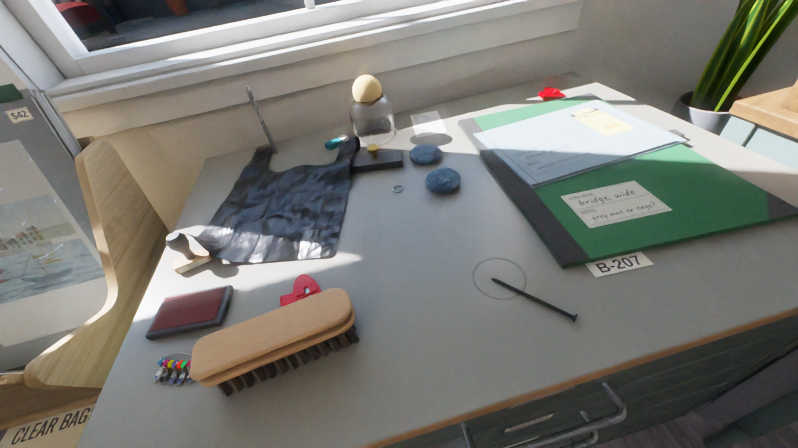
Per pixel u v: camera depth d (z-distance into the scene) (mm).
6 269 629
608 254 397
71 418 899
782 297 337
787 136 518
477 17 744
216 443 310
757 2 665
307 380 343
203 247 484
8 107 529
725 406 693
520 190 511
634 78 986
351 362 351
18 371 417
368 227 511
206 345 324
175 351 392
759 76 943
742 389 636
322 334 335
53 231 617
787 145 521
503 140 621
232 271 481
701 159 505
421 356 345
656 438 853
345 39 711
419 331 367
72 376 447
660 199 454
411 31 731
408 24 725
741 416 696
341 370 346
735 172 486
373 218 526
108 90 671
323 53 718
